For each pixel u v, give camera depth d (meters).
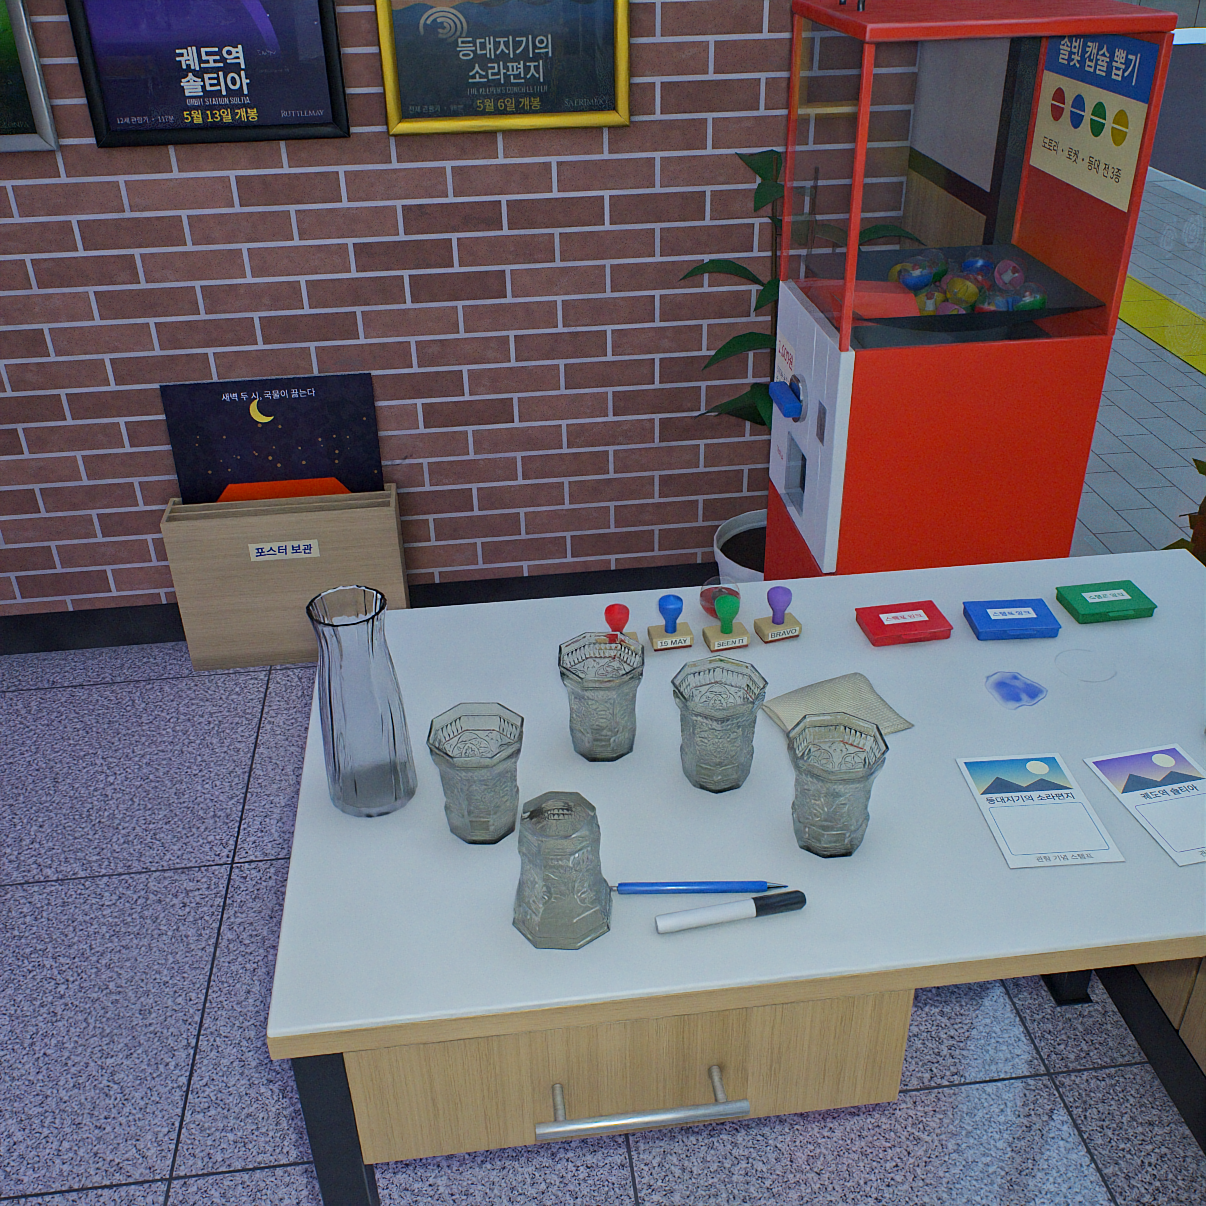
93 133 2.232
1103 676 1.293
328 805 1.137
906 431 1.711
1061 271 1.797
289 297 2.424
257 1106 1.737
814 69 2.326
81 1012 1.886
